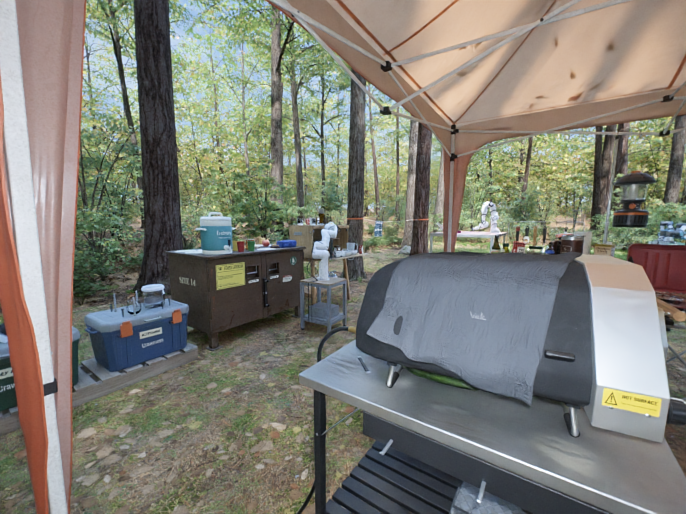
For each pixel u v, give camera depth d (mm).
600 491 478
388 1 1318
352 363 914
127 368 2091
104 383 1952
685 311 1510
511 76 2246
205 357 2512
